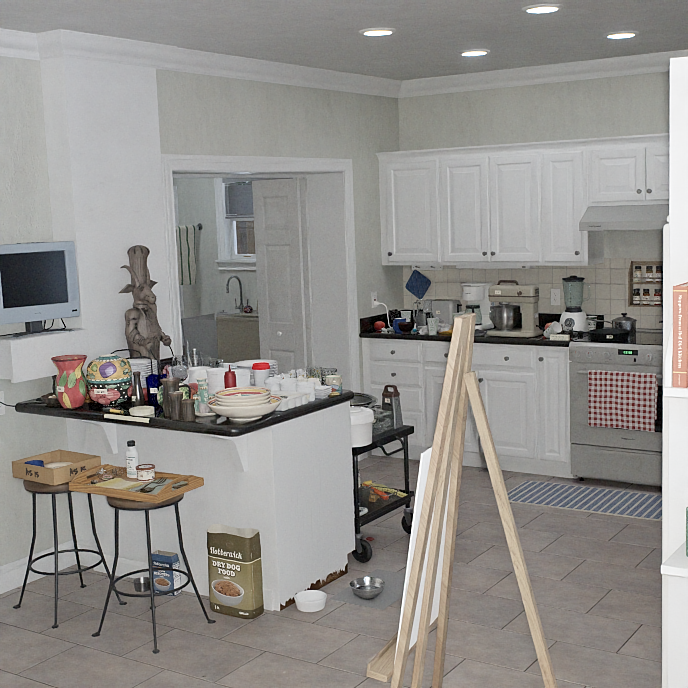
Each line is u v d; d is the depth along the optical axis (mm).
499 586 5031
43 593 5164
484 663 4205
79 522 5544
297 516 4906
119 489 4450
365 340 7559
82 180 5296
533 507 6288
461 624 4599
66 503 5523
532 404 6887
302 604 4795
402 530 5942
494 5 4839
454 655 4291
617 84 6943
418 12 4946
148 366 5210
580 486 6681
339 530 5208
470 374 2668
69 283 5225
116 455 5281
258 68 6370
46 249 5132
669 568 2593
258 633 4583
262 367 5155
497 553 5499
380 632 4546
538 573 5185
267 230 7565
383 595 4963
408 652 2764
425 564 2767
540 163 6973
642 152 6585
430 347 7251
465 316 2644
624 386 6430
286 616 4761
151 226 5717
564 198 6904
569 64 7025
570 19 5303
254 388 4737
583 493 6522
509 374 6950
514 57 6668
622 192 6691
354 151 7389
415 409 7389
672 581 2831
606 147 6726
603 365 6559
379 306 7755
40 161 5285
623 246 7062
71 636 4626
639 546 5526
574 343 6662
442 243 7461
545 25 5461
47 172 5325
